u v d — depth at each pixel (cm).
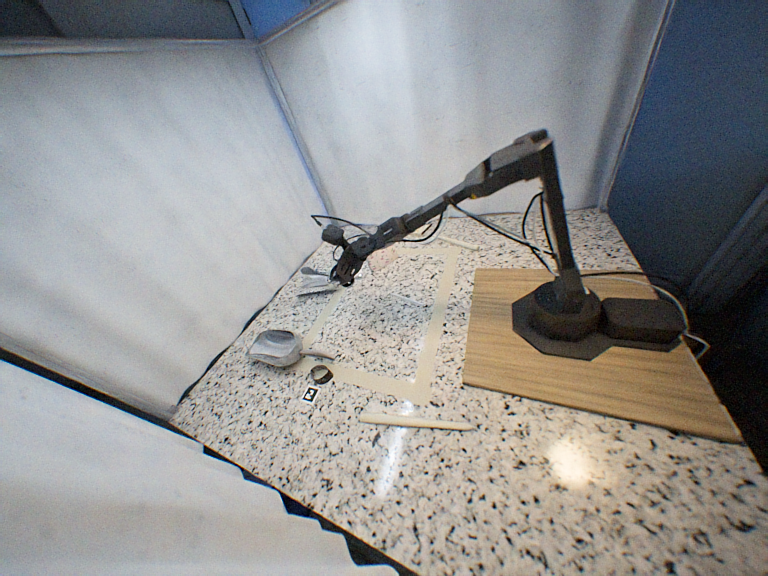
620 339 50.3
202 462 44.9
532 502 37.8
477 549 35.7
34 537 11.6
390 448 48.8
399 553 37.6
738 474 34.3
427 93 85.2
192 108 74.0
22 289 48.5
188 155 73.5
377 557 91.5
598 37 63.9
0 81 45.5
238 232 89.3
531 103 77.0
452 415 50.2
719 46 73.4
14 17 55.0
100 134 57.3
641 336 48.1
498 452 43.6
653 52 60.1
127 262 62.1
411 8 72.2
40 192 49.9
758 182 89.7
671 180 98.2
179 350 74.0
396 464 46.5
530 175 34.8
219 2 86.1
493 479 41.1
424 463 45.4
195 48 72.6
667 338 46.4
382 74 85.2
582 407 44.1
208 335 81.1
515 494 39.0
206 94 77.8
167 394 71.0
